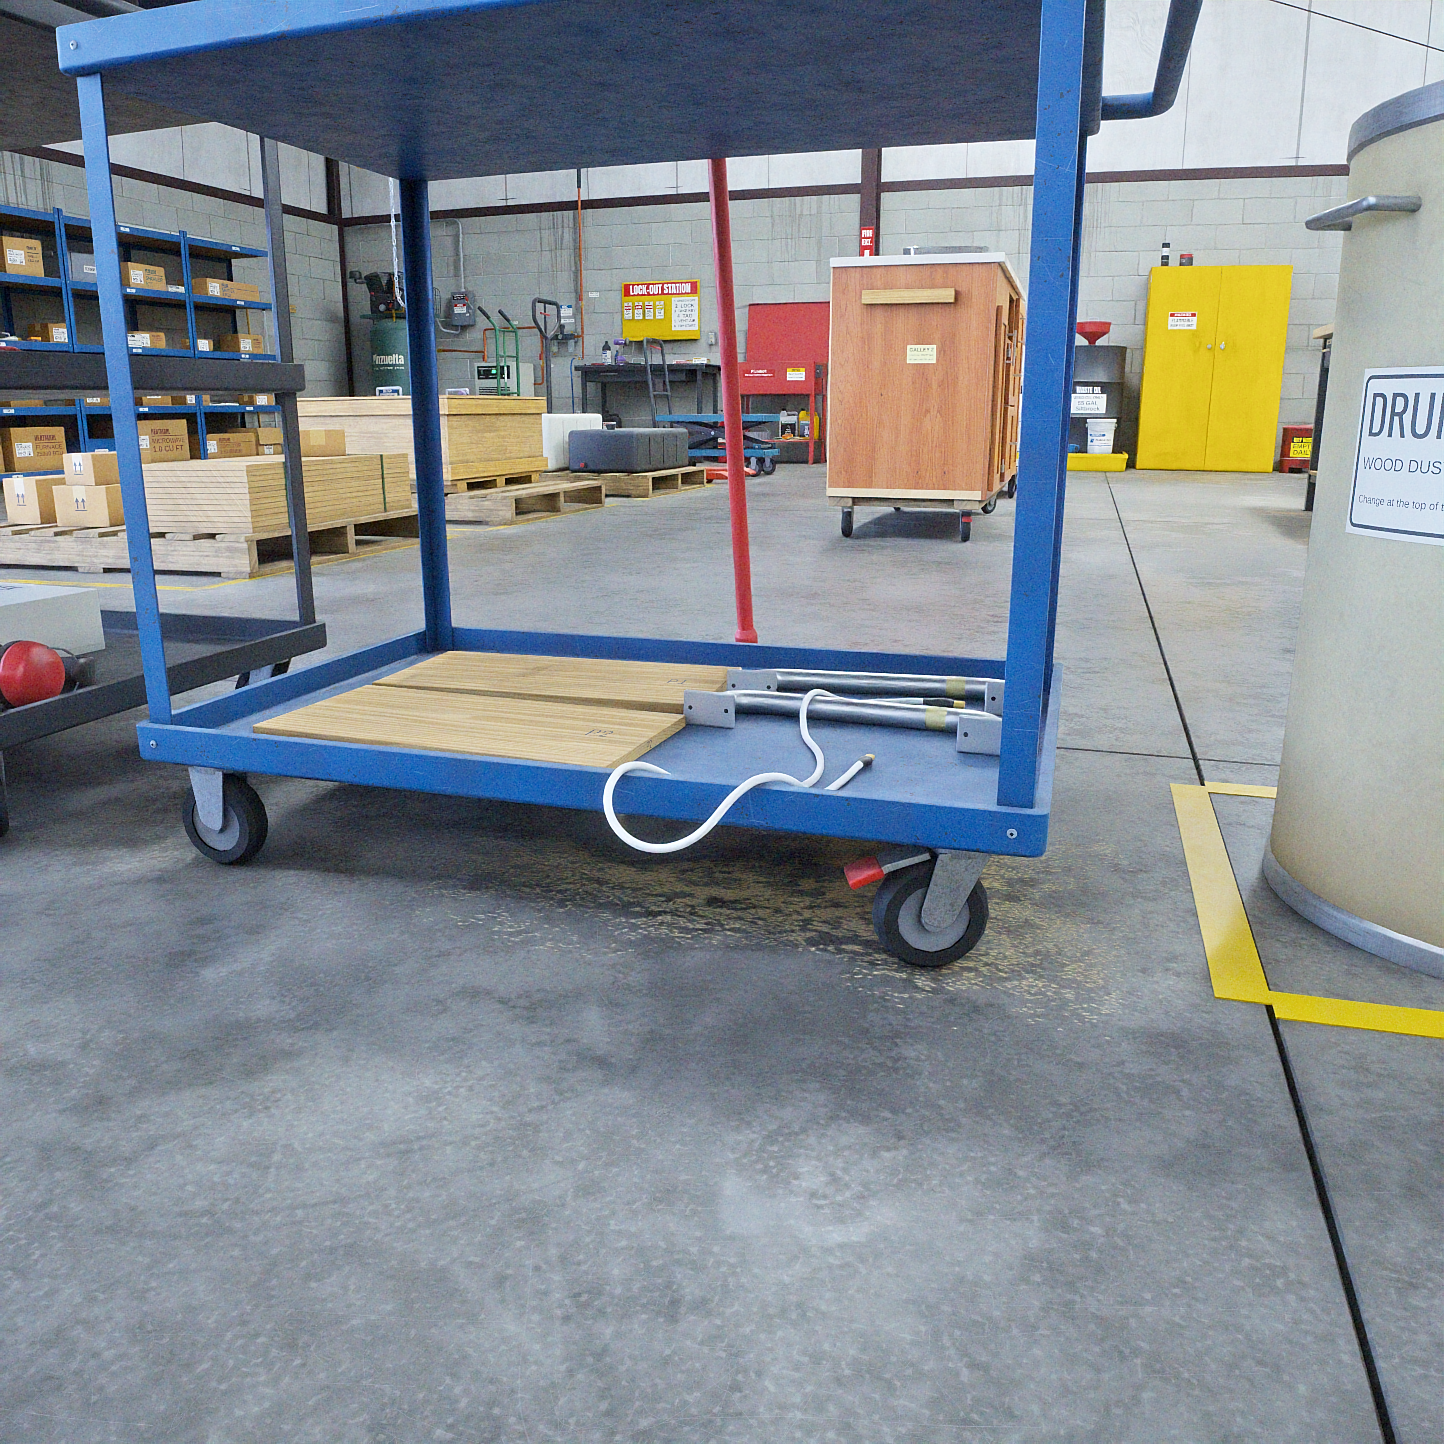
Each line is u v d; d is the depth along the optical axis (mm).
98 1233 648
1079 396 9473
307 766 1074
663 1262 633
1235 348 9158
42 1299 596
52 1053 836
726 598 2902
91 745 1630
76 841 1260
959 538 4281
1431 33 8682
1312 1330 575
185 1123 754
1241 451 9340
